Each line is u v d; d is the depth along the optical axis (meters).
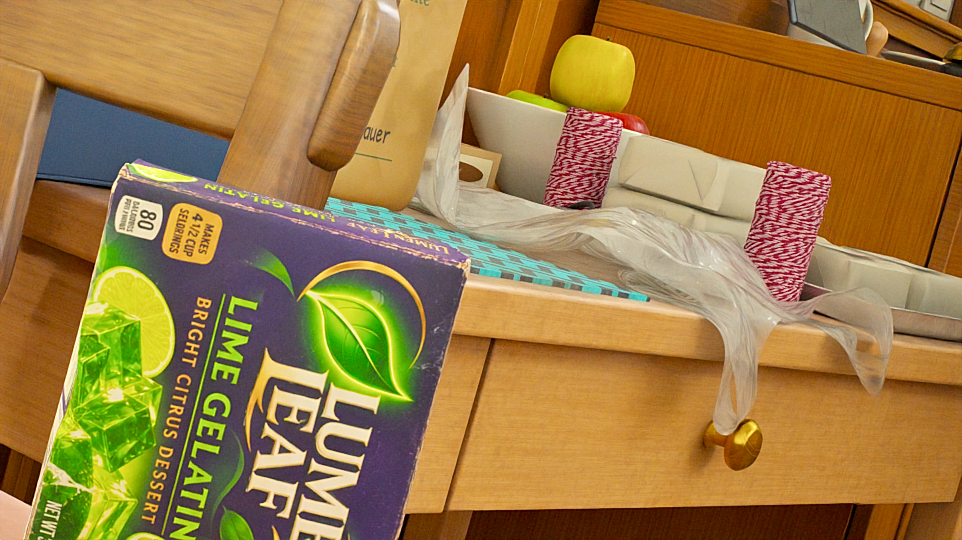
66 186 0.960
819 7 2.065
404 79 1.350
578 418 1.192
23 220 0.819
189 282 0.403
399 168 1.369
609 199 1.638
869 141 1.893
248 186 0.737
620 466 1.244
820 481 1.469
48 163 0.960
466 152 1.720
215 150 1.053
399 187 1.373
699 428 1.307
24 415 0.994
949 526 1.690
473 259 1.123
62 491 0.406
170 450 0.406
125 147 0.999
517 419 1.143
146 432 0.405
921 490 1.627
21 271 1.005
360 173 1.341
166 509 0.408
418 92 1.364
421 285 0.406
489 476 1.137
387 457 0.409
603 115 1.693
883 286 1.548
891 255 1.869
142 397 0.404
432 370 0.408
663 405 1.264
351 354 0.406
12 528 0.458
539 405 1.157
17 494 1.662
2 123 0.825
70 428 0.404
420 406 0.409
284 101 0.736
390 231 0.416
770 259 1.464
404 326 0.406
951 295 1.652
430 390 0.409
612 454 1.232
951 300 1.653
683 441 1.295
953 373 1.533
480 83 2.010
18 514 0.472
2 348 1.008
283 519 0.409
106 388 0.403
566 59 1.847
